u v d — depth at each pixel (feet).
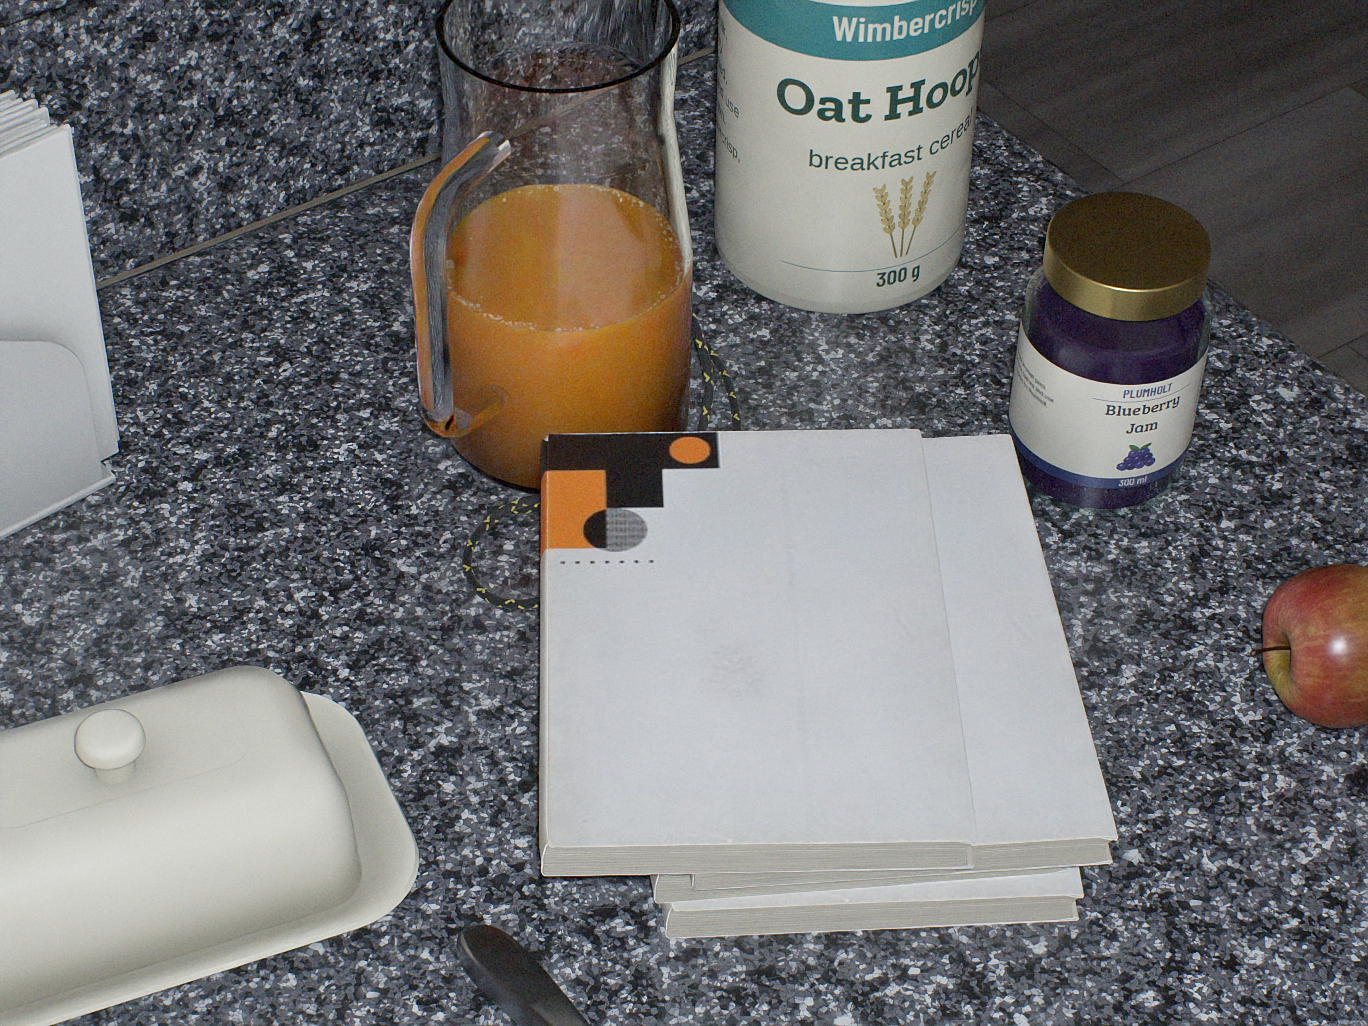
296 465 3.940
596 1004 3.273
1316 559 3.824
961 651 3.483
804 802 3.237
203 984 3.288
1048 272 3.711
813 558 3.528
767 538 3.554
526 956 3.270
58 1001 3.232
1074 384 3.731
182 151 4.181
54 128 3.605
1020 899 3.337
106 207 4.158
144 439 3.976
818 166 4.016
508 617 3.728
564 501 3.599
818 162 4.011
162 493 3.895
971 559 3.602
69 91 4.005
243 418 4.010
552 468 3.644
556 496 3.606
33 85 3.964
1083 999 3.285
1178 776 3.537
